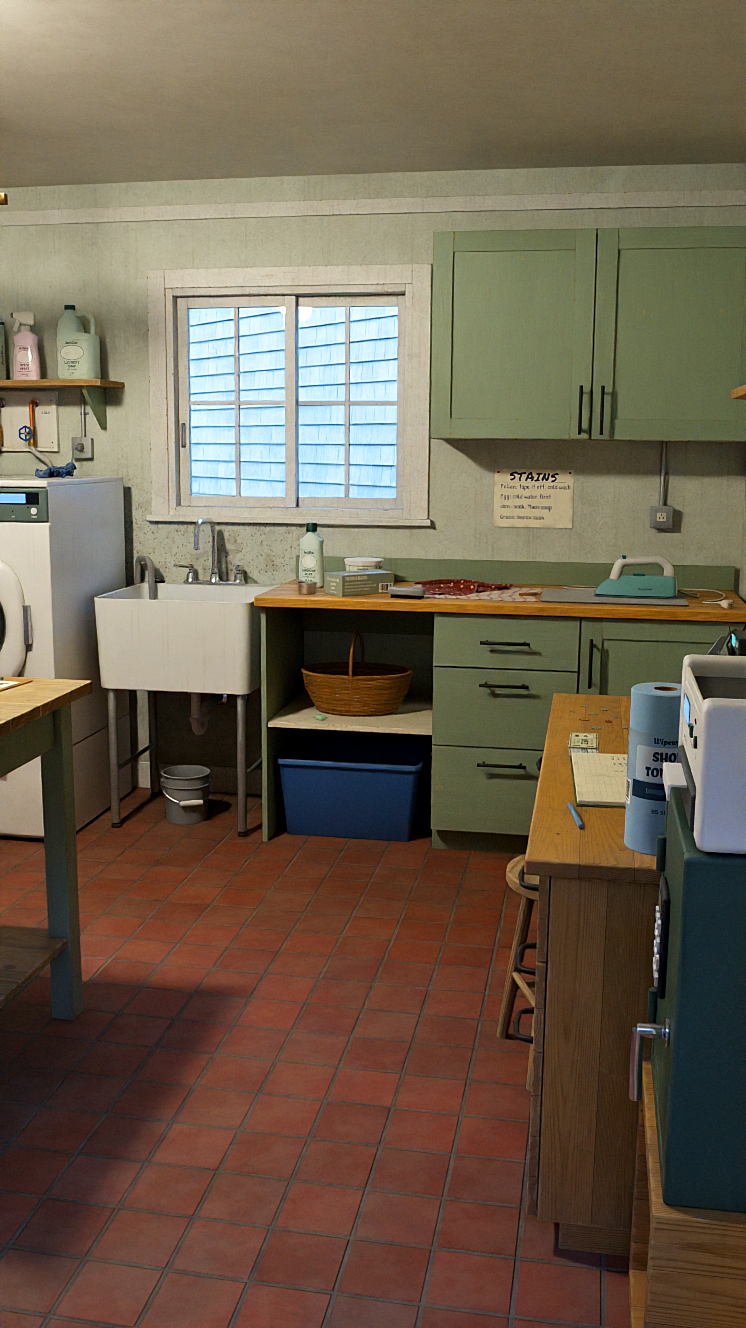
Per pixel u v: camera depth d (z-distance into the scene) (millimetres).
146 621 4360
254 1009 3098
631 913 2028
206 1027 2999
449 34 2961
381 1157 2451
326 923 3663
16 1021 3017
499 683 4136
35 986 3215
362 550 4761
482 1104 2654
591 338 4156
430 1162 2435
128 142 4055
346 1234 2207
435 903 3830
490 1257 2145
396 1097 2681
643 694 2019
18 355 4719
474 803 4225
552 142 4019
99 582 4595
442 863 4199
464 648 4138
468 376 4262
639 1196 2042
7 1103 2637
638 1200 2044
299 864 4178
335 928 3626
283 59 3167
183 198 4655
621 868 2002
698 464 4471
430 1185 2358
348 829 4450
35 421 4914
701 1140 1595
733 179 4281
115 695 4477
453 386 4278
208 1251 2155
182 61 3185
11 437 4945
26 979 2775
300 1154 2460
